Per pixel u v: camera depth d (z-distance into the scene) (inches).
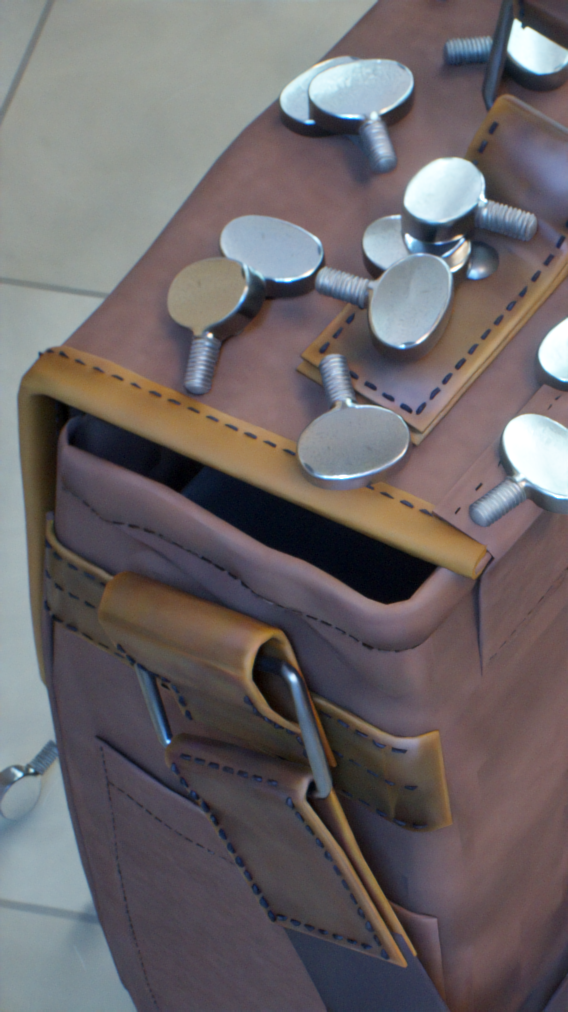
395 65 25.18
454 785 25.29
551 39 23.72
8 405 40.05
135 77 43.73
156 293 24.56
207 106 43.38
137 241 41.81
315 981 27.34
